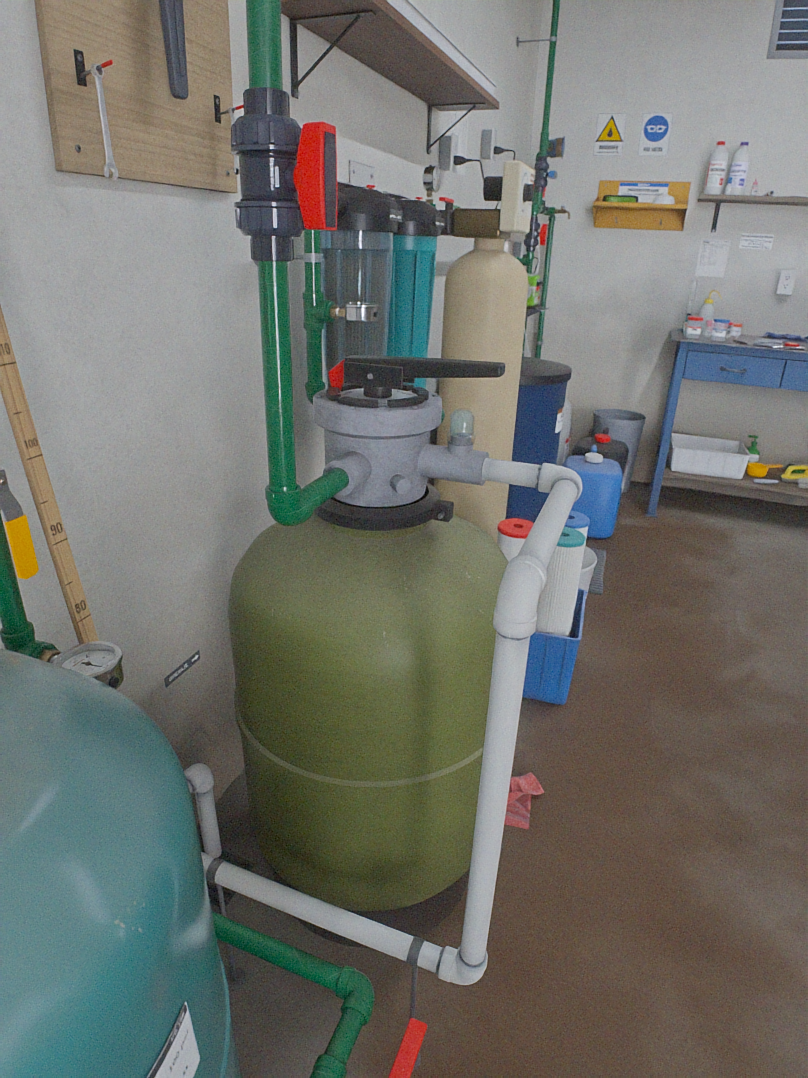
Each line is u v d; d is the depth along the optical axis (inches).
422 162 77.83
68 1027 12.55
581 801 60.27
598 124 123.19
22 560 24.09
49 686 18.19
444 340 78.22
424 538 39.21
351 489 35.03
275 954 28.07
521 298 74.58
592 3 115.83
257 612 36.95
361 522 37.15
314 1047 40.31
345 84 57.62
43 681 18.34
